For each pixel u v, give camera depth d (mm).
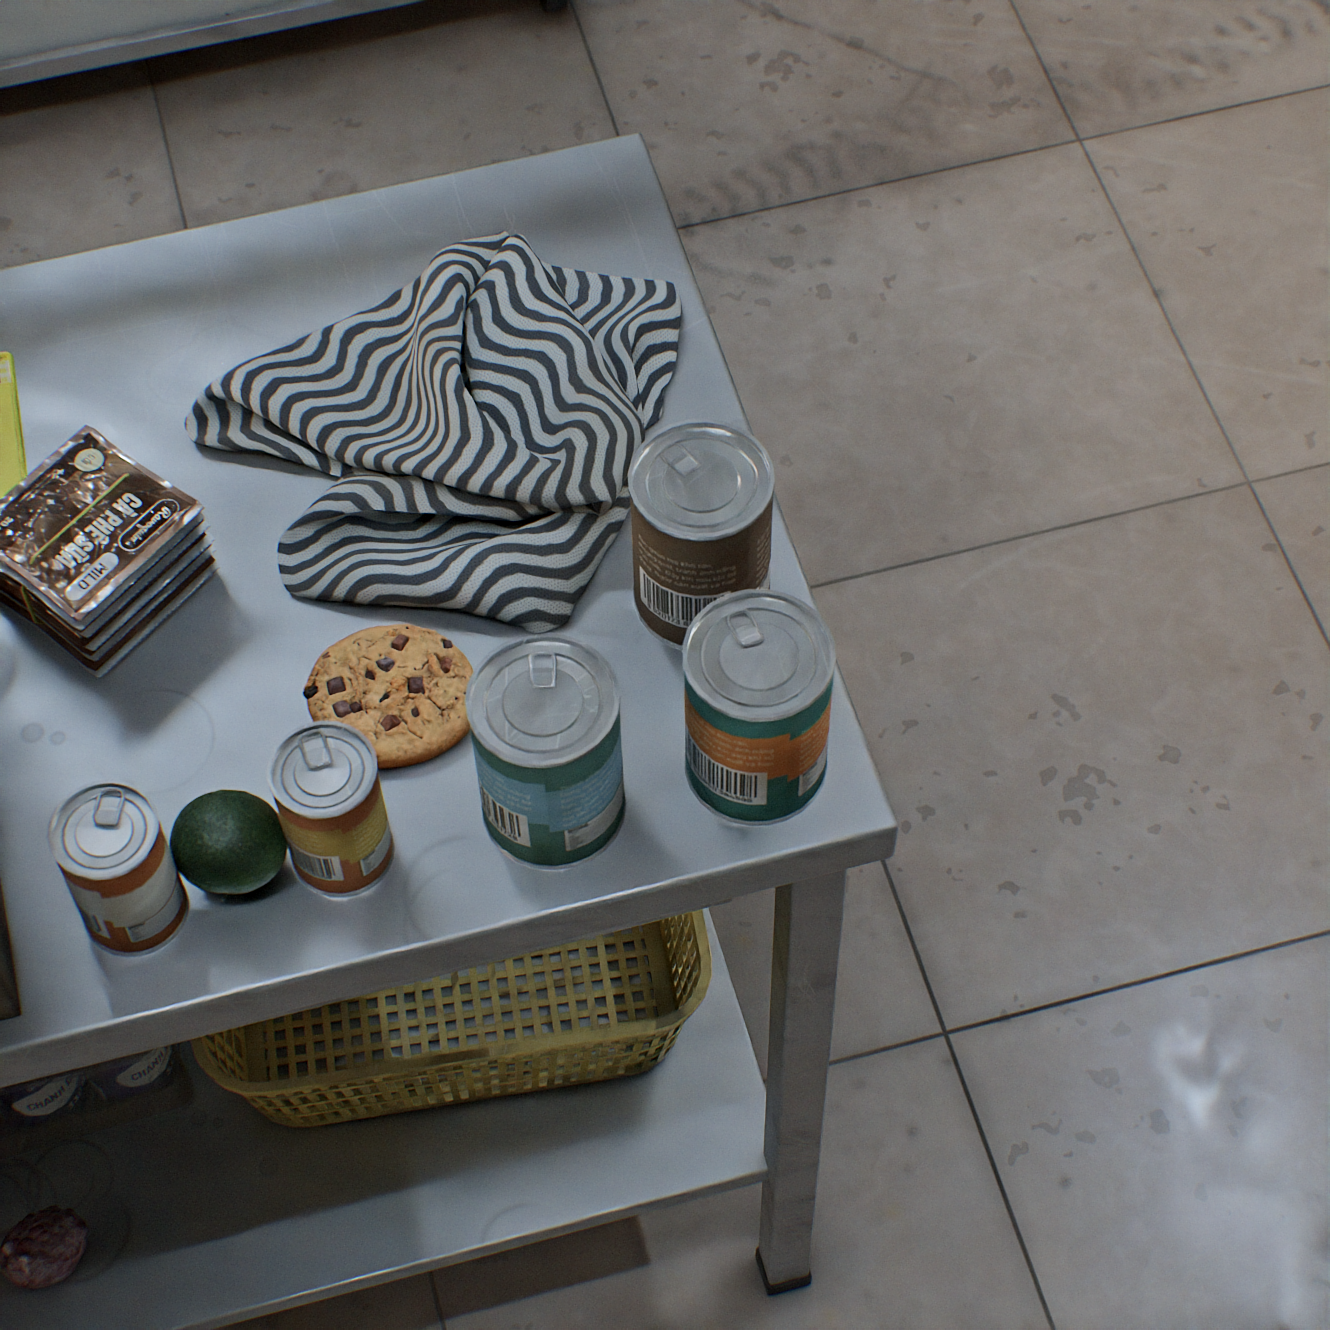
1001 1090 2091
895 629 2330
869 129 2659
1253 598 2341
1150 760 2252
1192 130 2649
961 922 2172
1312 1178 2045
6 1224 1817
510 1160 1835
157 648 1429
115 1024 1309
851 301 2537
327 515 1451
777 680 1284
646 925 1927
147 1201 1824
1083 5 2749
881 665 2310
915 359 2496
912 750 2262
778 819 1360
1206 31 2724
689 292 1558
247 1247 1804
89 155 2661
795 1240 1915
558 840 1324
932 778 2247
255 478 1490
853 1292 2003
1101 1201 2039
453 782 1379
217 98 2701
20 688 1417
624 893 1342
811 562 2371
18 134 2679
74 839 1270
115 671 1421
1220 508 2395
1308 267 2548
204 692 1413
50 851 1264
